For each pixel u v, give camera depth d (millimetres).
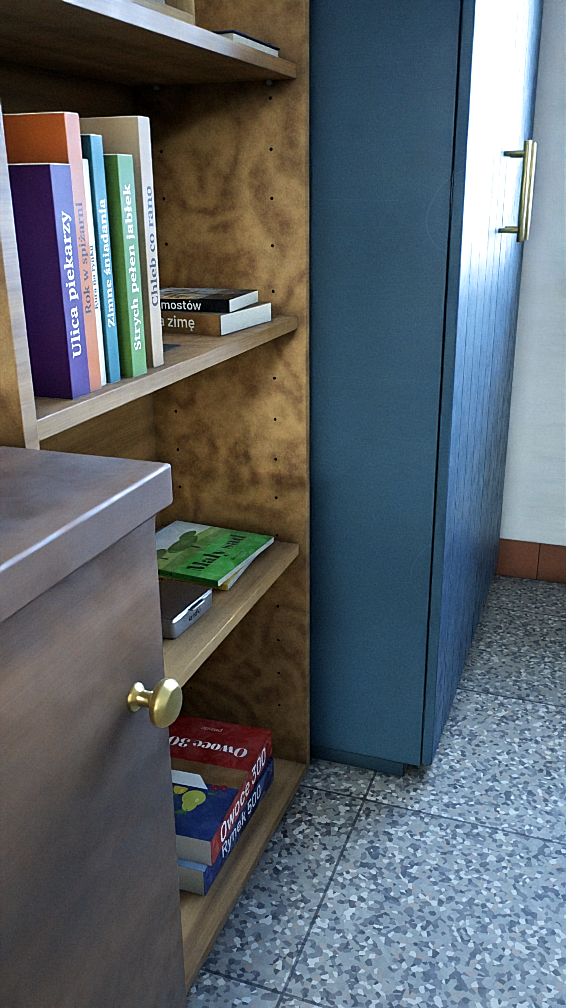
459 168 1162
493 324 1629
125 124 822
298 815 1431
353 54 1159
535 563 2270
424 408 1288
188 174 1246
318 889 1280
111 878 604
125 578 576
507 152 1498
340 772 1536
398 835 1385
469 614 1790
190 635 1103
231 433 1362
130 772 613
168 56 952
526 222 1610
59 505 509
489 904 1251
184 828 1249
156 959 692
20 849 495
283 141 1186
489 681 1816
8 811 480
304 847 1361
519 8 1482
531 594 2203
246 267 1263
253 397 1329
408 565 1382
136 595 593
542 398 2127
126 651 588
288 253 1235
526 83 1701
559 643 1965
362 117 1182
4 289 628
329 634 1475
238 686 1524
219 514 1419
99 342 804
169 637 1092
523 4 1526
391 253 1229
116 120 824
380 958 1164
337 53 1166
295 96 1161
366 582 1418
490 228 1445
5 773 473
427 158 1171
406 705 1471
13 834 487
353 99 1178
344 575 1428
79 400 763
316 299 1288
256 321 1176
